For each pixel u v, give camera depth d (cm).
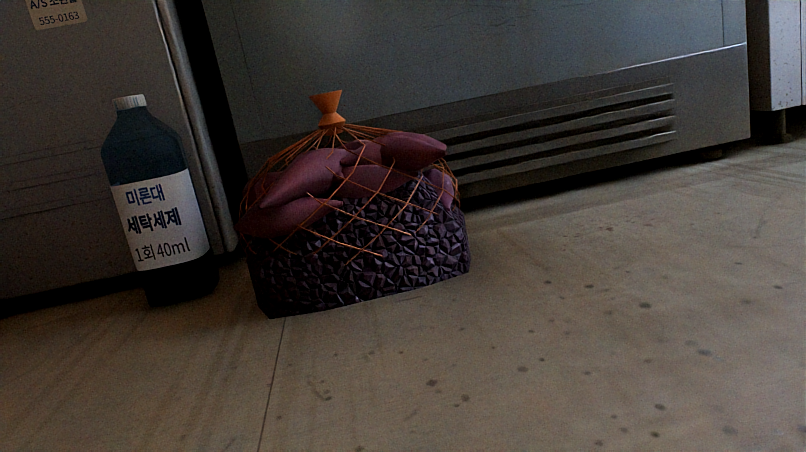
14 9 83.6
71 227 91.2
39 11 84.0
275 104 93.6
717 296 54.4
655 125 100.2
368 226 69.8
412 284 71.0
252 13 90.2
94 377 63.8
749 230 69.1
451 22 94.0
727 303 52.7
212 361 61.8
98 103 87.7
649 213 82.8
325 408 48.2
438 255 71.4
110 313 85.5
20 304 100.6
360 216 70.0
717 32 99.6
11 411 59.4
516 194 109.8
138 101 80.2
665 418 38.9
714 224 73.4
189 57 92.9
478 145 97.3
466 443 40.2
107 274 93.5
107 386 60.8
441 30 94.1
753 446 34.9
